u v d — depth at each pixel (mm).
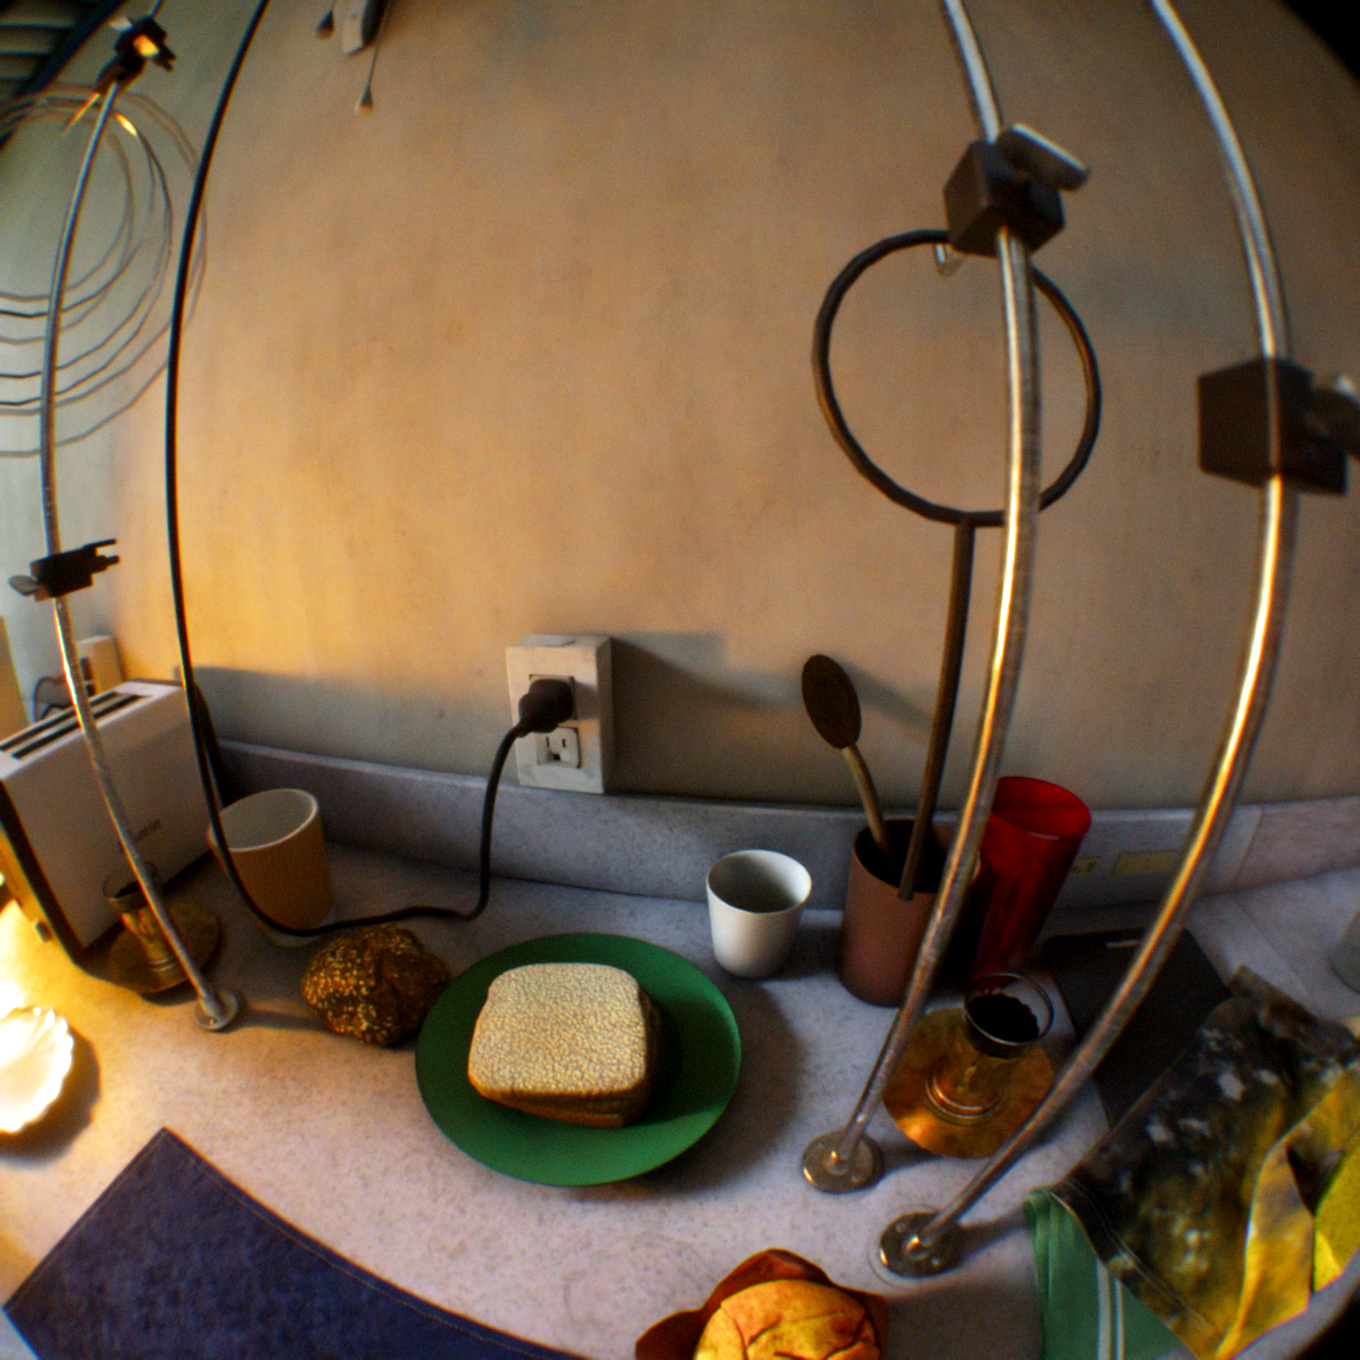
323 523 454
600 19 252
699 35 250
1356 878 295
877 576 383
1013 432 122
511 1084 266
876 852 395
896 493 177
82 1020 260
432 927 446
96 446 487
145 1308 82
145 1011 295
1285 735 327
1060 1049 282
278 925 354
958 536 178
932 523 362
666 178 310
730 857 426
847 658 406
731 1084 289
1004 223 99
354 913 454
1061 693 378
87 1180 141
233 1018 315
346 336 392
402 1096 286
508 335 373
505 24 260
